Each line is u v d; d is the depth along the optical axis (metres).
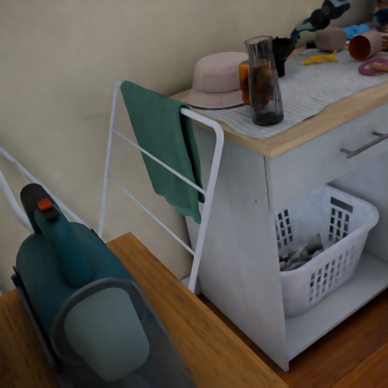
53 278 0.441
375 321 1.579
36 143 1.272
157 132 1.105
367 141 1.217
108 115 1.361
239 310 1.580
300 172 1.112
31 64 1.188
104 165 1.415
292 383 1.430
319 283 1.546
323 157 1.139
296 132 1.046
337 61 1.446
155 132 1.118
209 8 1.416
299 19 1.632
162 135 1.088
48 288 0.435
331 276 1.717
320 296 1.604
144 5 1.297
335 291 1.653
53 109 1.263
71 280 0.420
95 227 1.481
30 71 1.193
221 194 1.317
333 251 1.450
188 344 0.479
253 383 0.426
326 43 1.505
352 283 1.673
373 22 1.641
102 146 1.388
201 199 1.100
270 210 1.132
